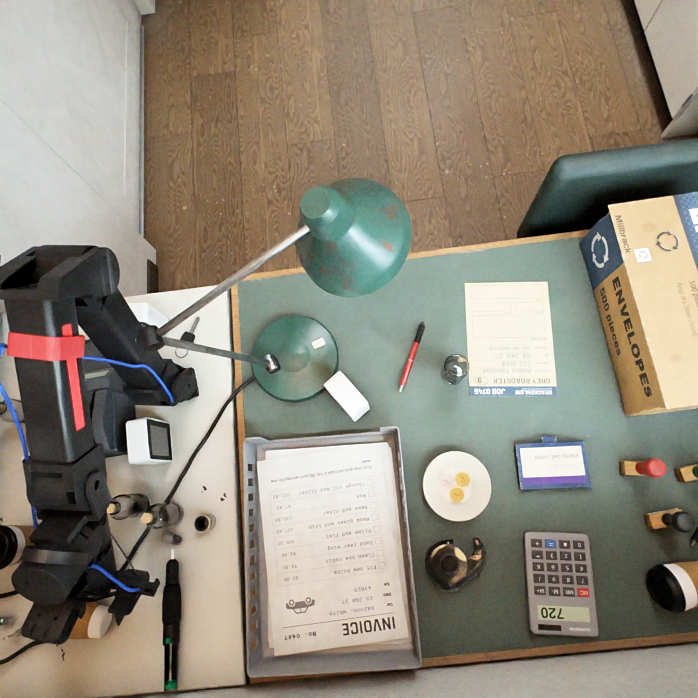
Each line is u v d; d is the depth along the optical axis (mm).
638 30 1906
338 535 803
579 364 862
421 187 1800
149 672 785
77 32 1563
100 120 1640
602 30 1918
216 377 902
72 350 544
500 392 858
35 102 1299
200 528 806
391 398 870
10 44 1234
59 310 524
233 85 1974
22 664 801
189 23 2071
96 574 626
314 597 782
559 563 771
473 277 917
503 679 706
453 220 1758
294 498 823
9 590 832
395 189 1806
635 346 771
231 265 1774
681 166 815
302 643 766
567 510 804
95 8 1701
